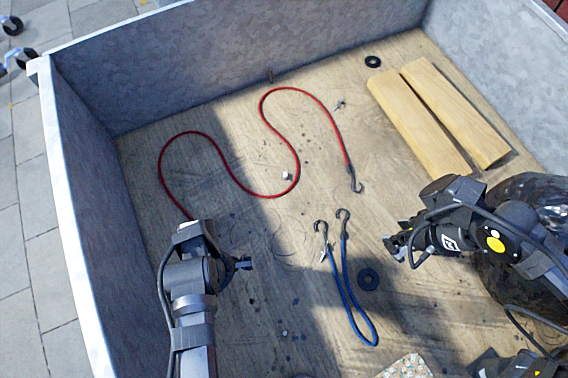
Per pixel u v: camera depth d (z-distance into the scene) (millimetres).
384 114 958
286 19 854
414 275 767
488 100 982
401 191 856
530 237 338
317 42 977
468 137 882
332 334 714
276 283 759
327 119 950
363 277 759
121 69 753
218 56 856
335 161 893
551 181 619
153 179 868
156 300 706
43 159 1465
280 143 915
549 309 626
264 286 756
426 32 1104
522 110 882
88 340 412
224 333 713
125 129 918
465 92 996
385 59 1049
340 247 794
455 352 695
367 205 840
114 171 807
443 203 442
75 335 1153
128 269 628
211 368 351
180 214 828
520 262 369
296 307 737
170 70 823
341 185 863
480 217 421
